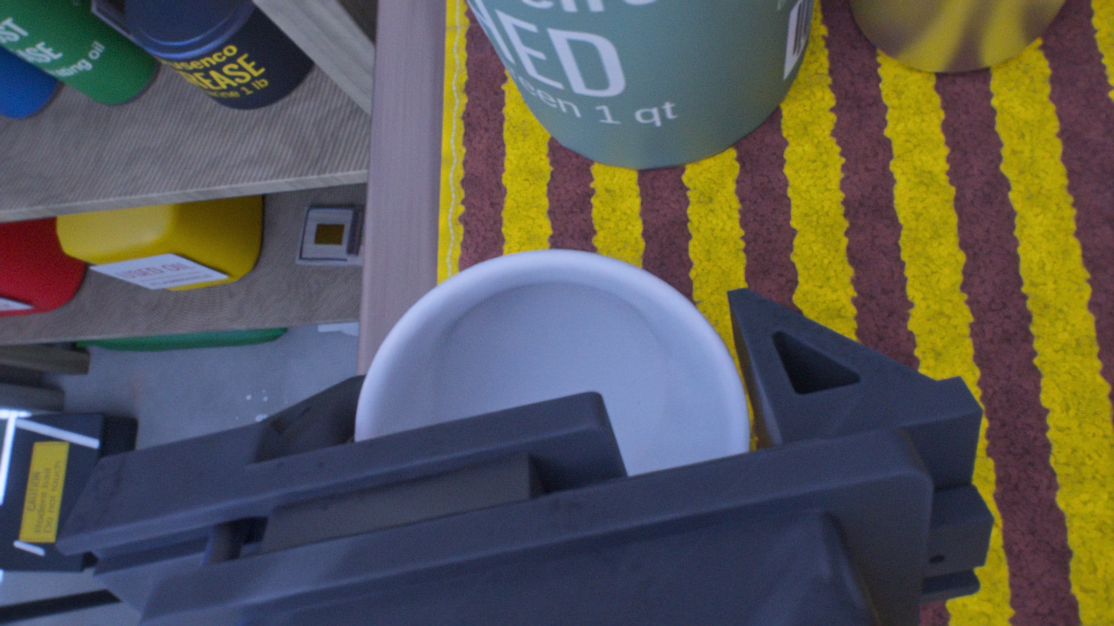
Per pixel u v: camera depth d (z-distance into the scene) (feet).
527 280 0.497
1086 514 0.696
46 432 4.165
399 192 0.963
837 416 0.416
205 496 0.374
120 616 4.111
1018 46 0.766
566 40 0.624
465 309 0.514
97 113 1.904
